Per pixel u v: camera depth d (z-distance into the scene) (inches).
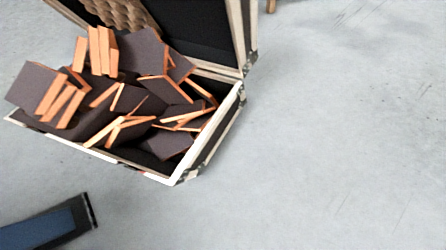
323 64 22.58
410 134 18.13
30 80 10.83
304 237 14.36
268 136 18.34
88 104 12.63
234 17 7.79
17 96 10.91
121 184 16.49
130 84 14.35
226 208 15.42
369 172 16.54
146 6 12.43
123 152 14.15
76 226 14.67
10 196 16.21
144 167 11.98
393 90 20.59
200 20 12.00
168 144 15.98
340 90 20.74
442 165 16.69
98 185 16.49
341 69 22.15
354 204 15.36
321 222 14.81
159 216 15.25
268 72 22.17
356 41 24.32
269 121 19.11
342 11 27.31
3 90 21.72
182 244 14.32
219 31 12.53
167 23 13.71
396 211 15.06
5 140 18.73
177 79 14.67
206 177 16.62
